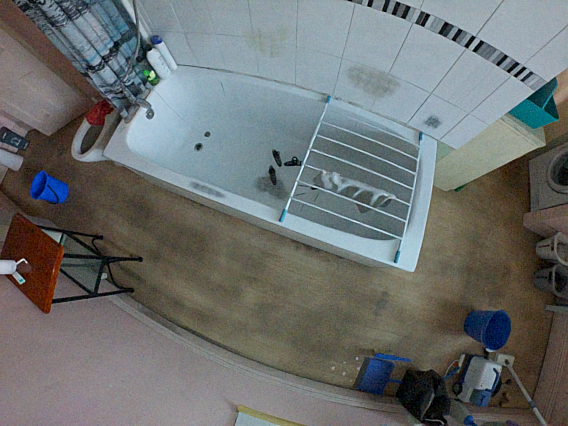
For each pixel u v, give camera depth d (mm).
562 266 1129
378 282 1379
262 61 937
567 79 1118
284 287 1375
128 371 683
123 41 821
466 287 1355
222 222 1463
